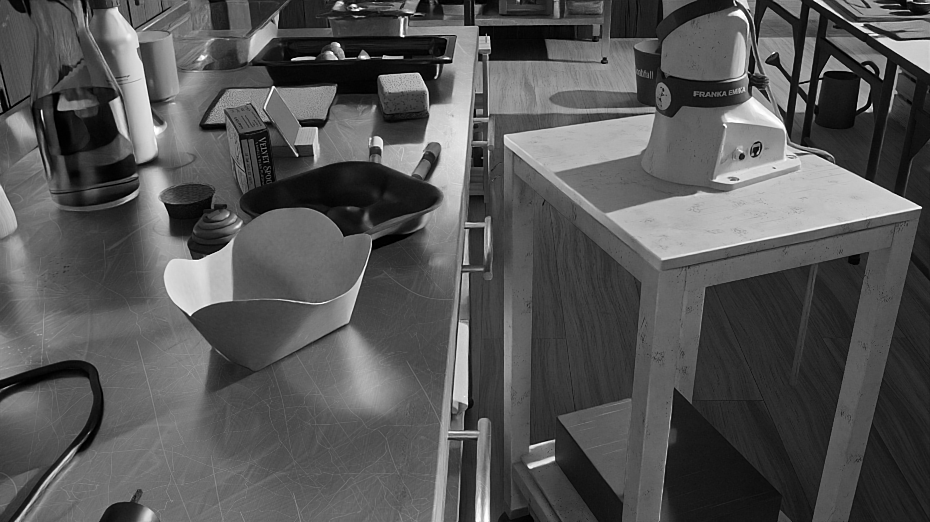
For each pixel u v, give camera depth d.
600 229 1.149
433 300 0.809
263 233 0.797
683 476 1.450
